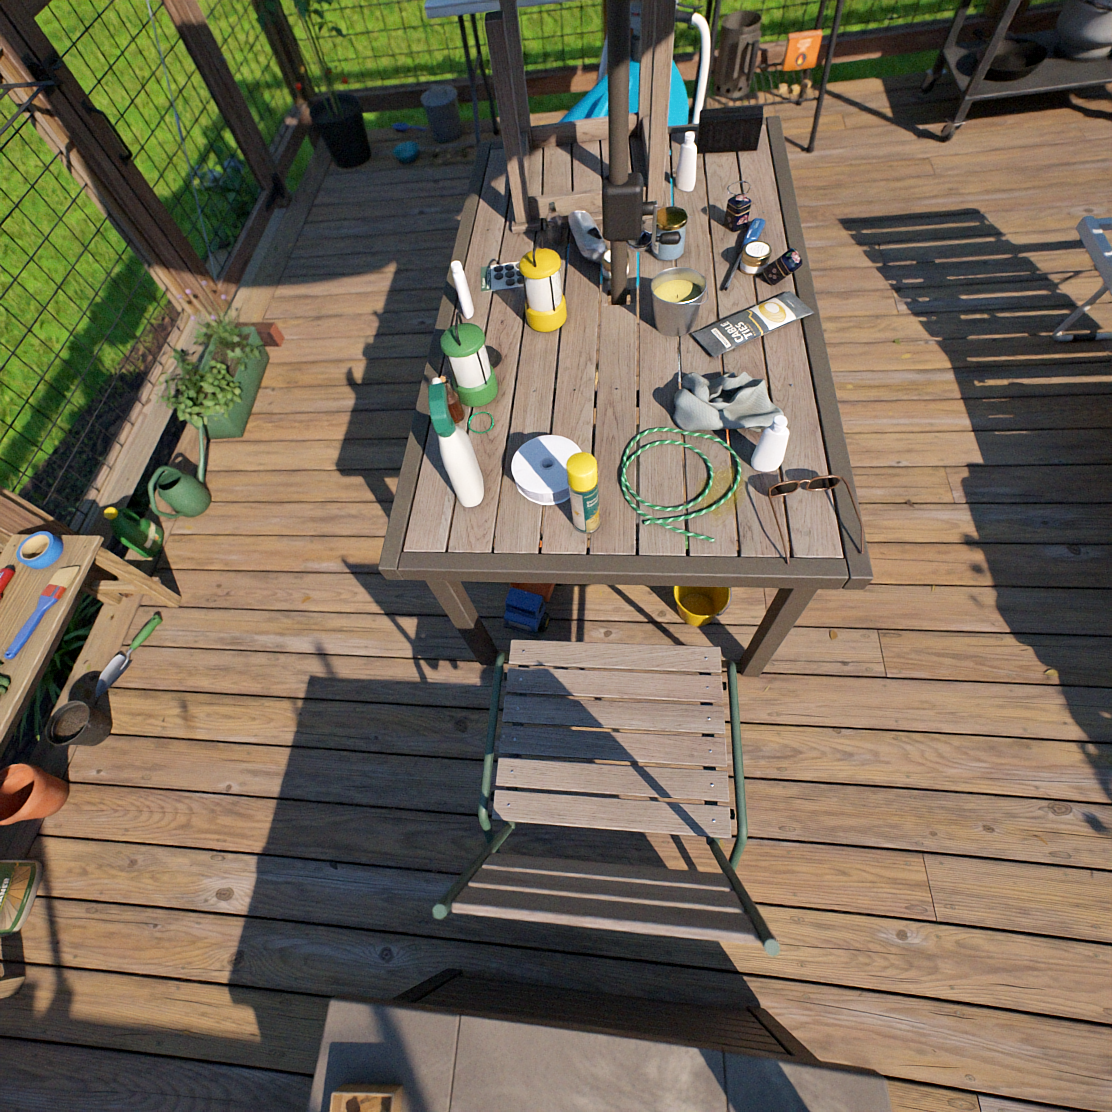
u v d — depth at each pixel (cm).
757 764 158.4
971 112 283.2
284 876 159.2
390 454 225.8
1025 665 162.3
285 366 257.2
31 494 292.9
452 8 240.0
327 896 155.6
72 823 173.0
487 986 128.5
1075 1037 126.6
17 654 155.9
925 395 209.1
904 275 238.4
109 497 211.4
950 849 144.2
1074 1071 124.2
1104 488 184.3
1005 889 139.4
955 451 196.8
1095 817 144.1
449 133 325.8
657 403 126.5
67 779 179.7
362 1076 86.8
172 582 209.8
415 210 302.1
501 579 114.7
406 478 124.9
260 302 281.2
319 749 174.8
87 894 163.2
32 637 157.8
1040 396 203.7
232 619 199.5
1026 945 134.2
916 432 203.1
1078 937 134.0
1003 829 145.0
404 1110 84.4
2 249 406.5
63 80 194.5
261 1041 142.5
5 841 173.1
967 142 273.0
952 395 207.7
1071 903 136.9
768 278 138.4
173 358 232.9
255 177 294.7
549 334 140.5
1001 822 145.7
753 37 256.8
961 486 190.5
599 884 85.7
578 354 136.2
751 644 156.0
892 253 245.1
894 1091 125.5
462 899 77.3
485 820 120.8
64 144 196.1
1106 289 189.2
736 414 122.0
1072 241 235.6
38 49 186.8
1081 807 145.4
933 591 175.1
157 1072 142.4
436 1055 86.8
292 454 232.0
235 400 230.7
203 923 156.2
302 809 167.0
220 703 185.5
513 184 151.0
